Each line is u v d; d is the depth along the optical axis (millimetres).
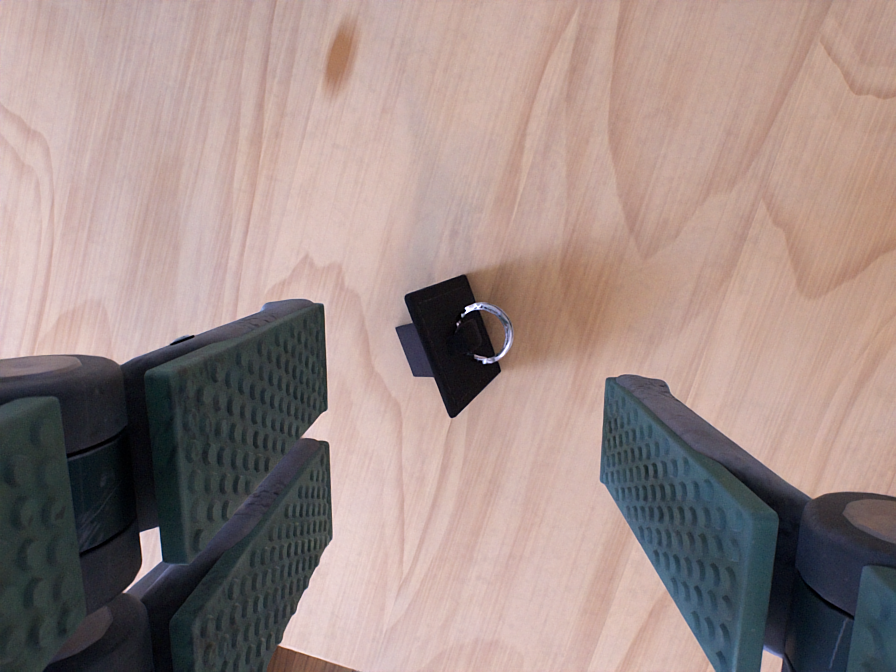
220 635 84
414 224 235
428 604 255
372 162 233
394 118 230
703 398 237
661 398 116
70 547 62
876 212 224
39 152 240
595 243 232
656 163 227
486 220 233
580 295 235
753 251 229
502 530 249
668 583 95
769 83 221
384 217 235
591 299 234
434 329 196
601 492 244
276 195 236
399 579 254
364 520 252
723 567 77
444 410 244
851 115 220
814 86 220
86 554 65
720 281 231
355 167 233
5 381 61
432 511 249
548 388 240
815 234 227
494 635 255
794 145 223
